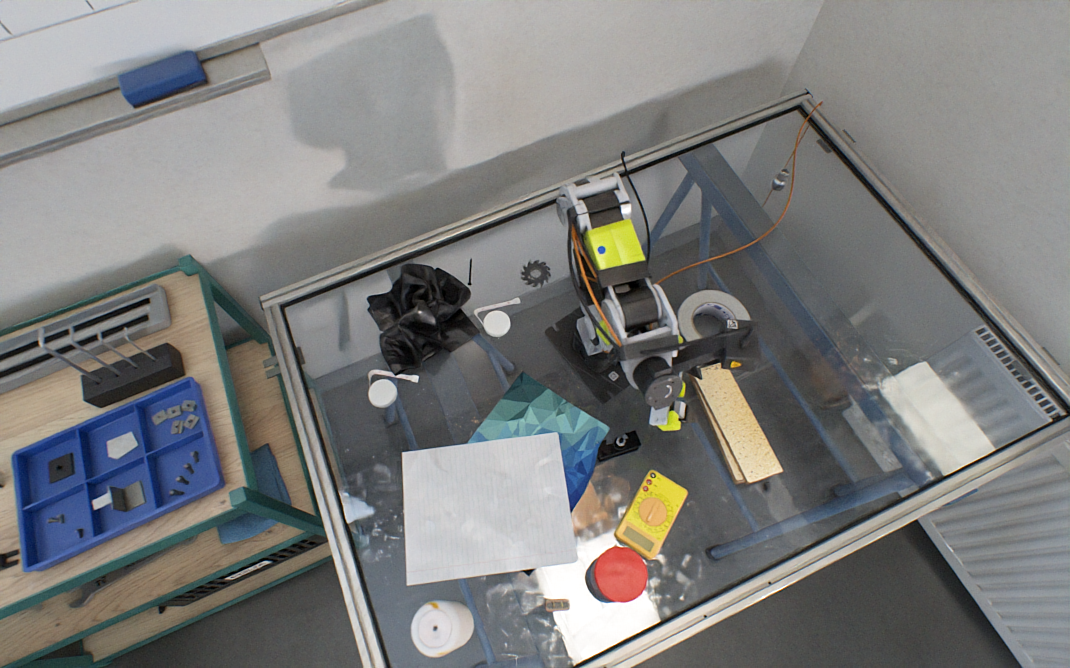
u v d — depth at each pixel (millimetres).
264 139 1021
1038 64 977
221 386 1020
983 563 1388
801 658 1537
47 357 1048
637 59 1232
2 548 917
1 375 1036
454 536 957
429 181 1283
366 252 1401
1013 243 1131
